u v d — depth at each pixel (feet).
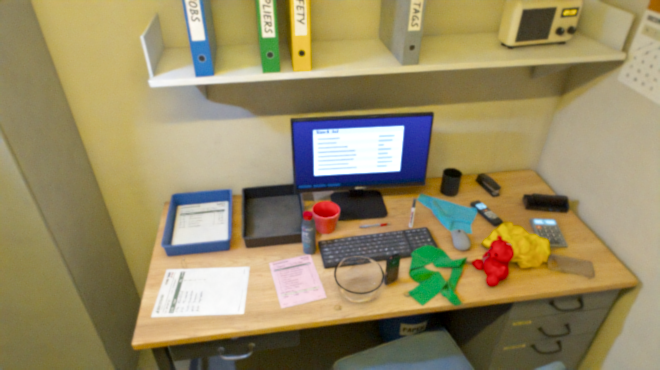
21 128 4.248
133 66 5.196
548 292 4.990
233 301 4.873
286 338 4.899
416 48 4.577
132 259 6.874
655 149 4.855
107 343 5.844
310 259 5.387
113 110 5.465
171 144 5.847
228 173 6.237
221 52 4.993
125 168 5.949
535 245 5.352
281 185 6.321
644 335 5.228
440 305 4.837
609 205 5.591
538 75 5.923
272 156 6.185
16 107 4.195
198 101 5.562
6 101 4.040
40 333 5.413
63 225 4.918
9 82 4.115
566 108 6.226
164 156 5.933
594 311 5.536
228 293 4.964
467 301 4.880
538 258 5.293
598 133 5.668
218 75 4.446
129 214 6.385
